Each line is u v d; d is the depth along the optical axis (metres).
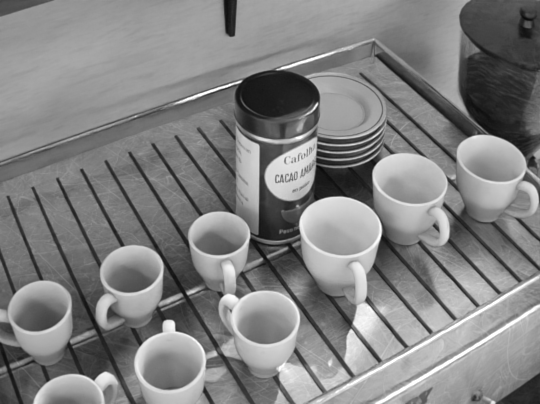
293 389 0.719
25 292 0.726
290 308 0.723
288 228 0.850
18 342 0.704
